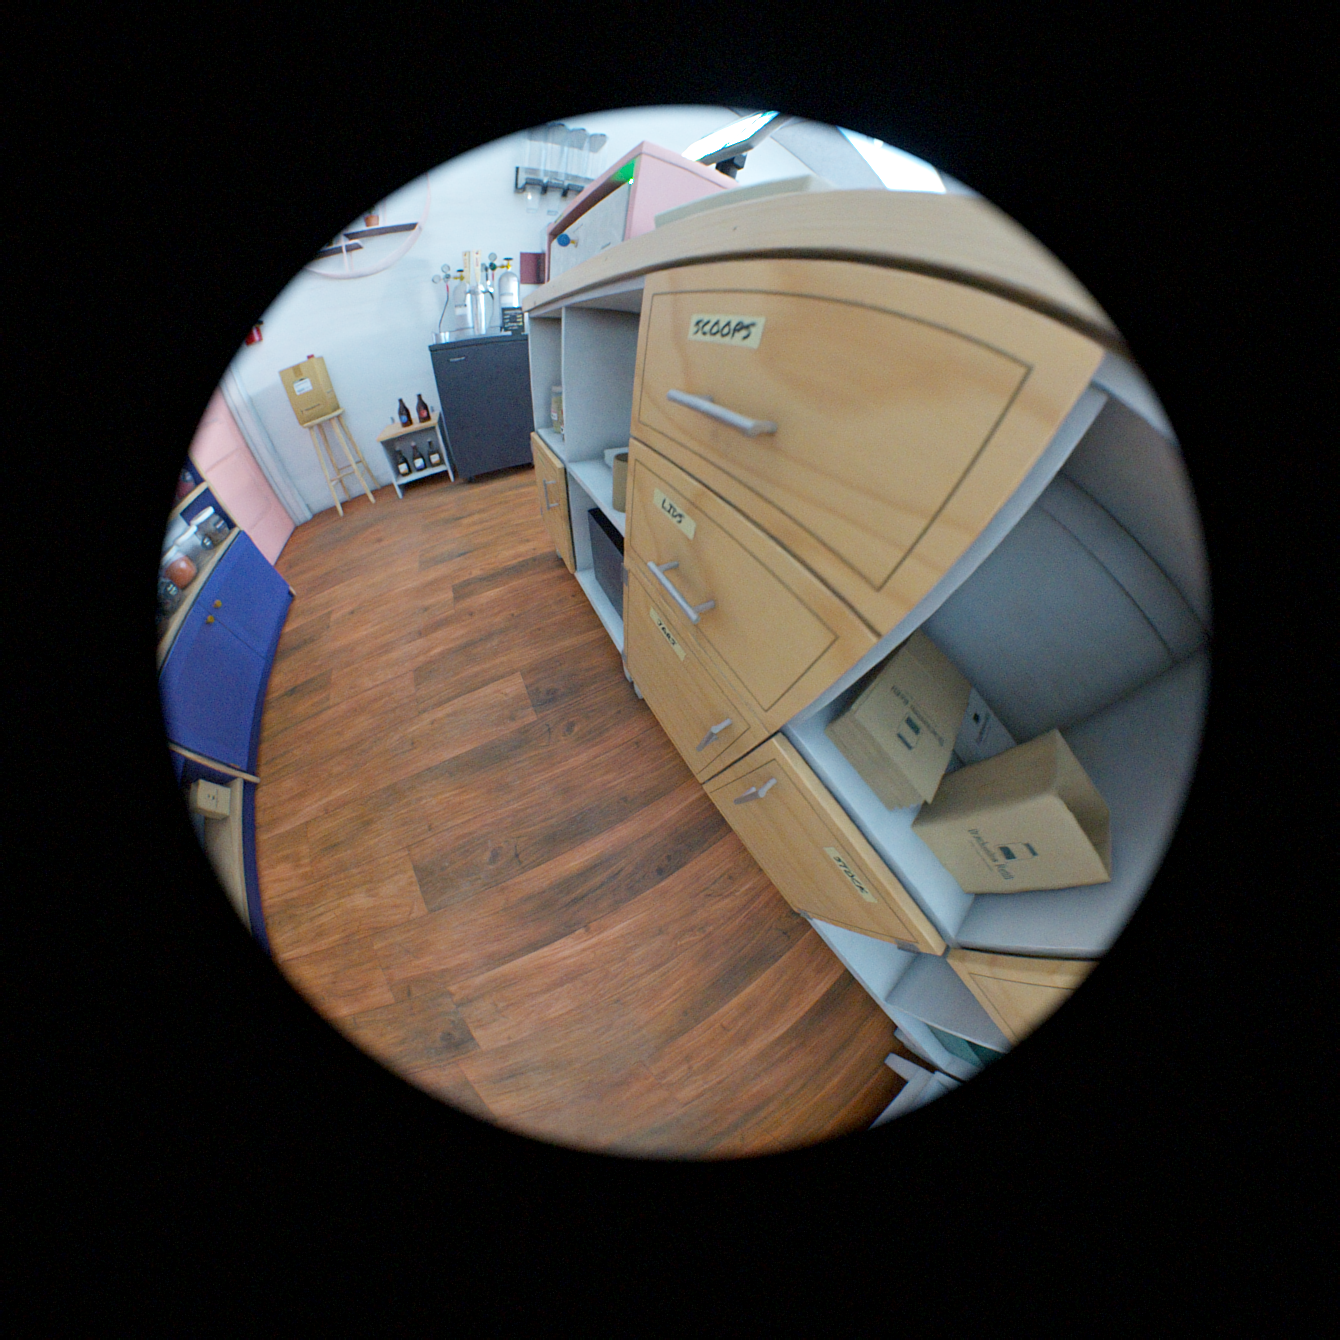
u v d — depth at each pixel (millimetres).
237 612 443
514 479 1661
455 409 1140
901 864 225
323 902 307
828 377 124
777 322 126
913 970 335
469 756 694
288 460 862
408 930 369
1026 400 58
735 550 254
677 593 309
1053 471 69
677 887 600
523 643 955
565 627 1028
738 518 235
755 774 377
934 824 225
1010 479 78
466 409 1179
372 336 785
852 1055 298
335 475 1178
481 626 961
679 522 307
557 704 850
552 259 330
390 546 1127
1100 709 206
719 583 292
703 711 442
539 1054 267
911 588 140
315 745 541
